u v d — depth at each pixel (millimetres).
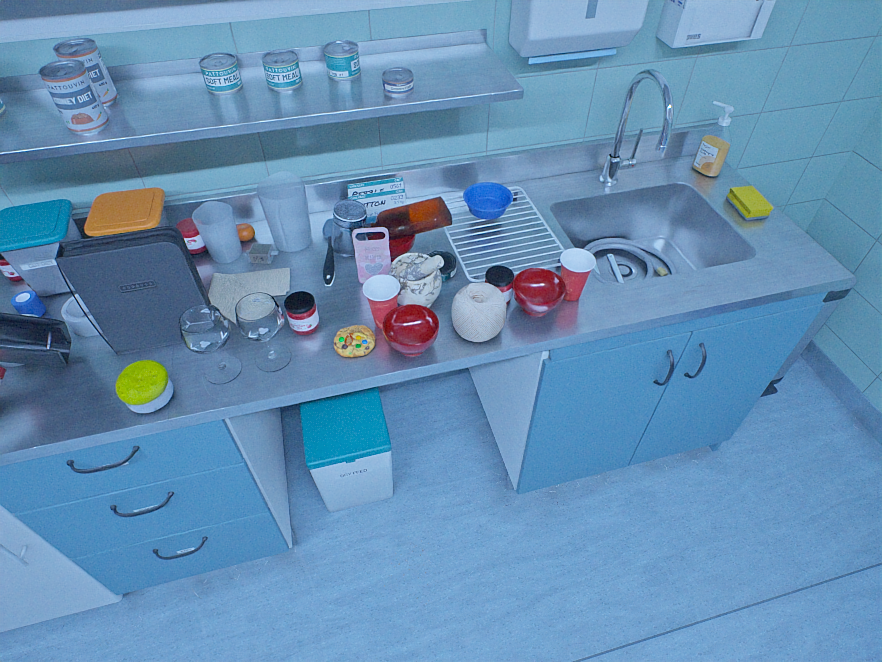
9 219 1267
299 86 1208
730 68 1622
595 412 1593
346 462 1679
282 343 1247
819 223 2189
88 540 1380
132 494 1292
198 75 1247
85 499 1260
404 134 1502
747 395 1775
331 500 1850
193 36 1210
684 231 1734
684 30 1407
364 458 1702
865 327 2082
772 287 1375
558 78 1503
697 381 1621
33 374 1186
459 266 1423
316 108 1145
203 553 1579
